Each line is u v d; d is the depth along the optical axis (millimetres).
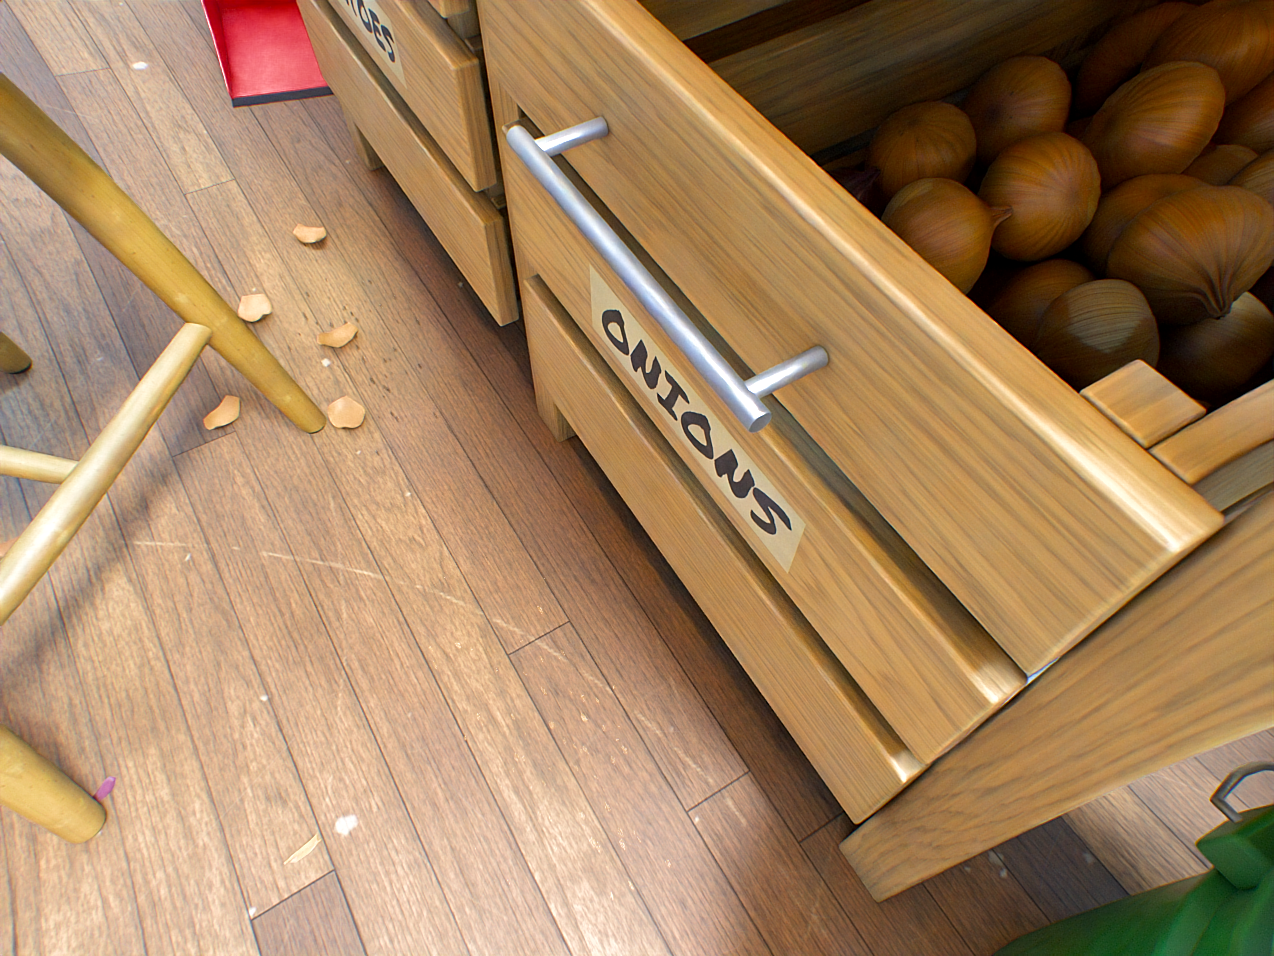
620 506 770
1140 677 272
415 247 949
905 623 347
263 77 1106
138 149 1029
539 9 389
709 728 662
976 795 399
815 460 375
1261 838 324
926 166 598
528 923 590
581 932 587
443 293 912
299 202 986
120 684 680
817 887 603
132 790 638
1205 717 258
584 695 675
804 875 607
